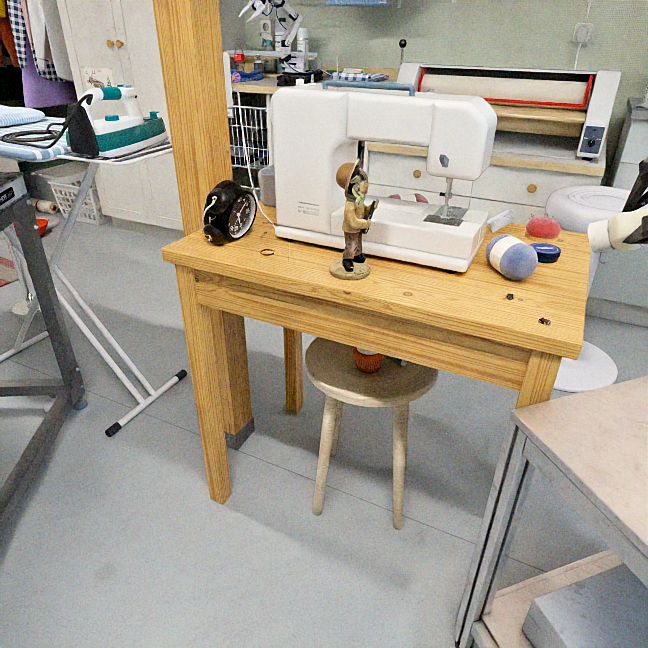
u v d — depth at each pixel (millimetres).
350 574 1201
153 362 1950
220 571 1205
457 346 830
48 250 2907
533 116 1878
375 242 964
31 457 1364
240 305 1010
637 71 2114
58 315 1525
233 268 949
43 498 1386
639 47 2076
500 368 813
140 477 1454
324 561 1230
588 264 963
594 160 1905
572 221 1579
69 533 1291
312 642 1067
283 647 1058
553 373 767
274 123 940
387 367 1163
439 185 2123
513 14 2217
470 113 796
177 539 1279
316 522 1327
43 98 3042
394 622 1105
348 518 1339
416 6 2372
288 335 1550
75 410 1704
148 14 2378
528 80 1989
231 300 1015
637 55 2090
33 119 1469
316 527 1314
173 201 2840
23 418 1667
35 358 1967
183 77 1042
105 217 3398
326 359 1189
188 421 1661
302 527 1313
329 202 969
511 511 830
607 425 721
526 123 2032
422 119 832
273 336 2120
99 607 1127
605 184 2355
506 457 780
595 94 1835
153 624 1096
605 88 1824
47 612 1116
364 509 1364
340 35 2584
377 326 884
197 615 1114
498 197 2038
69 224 1483
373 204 875
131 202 2992
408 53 2479
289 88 908
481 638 949
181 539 1279
